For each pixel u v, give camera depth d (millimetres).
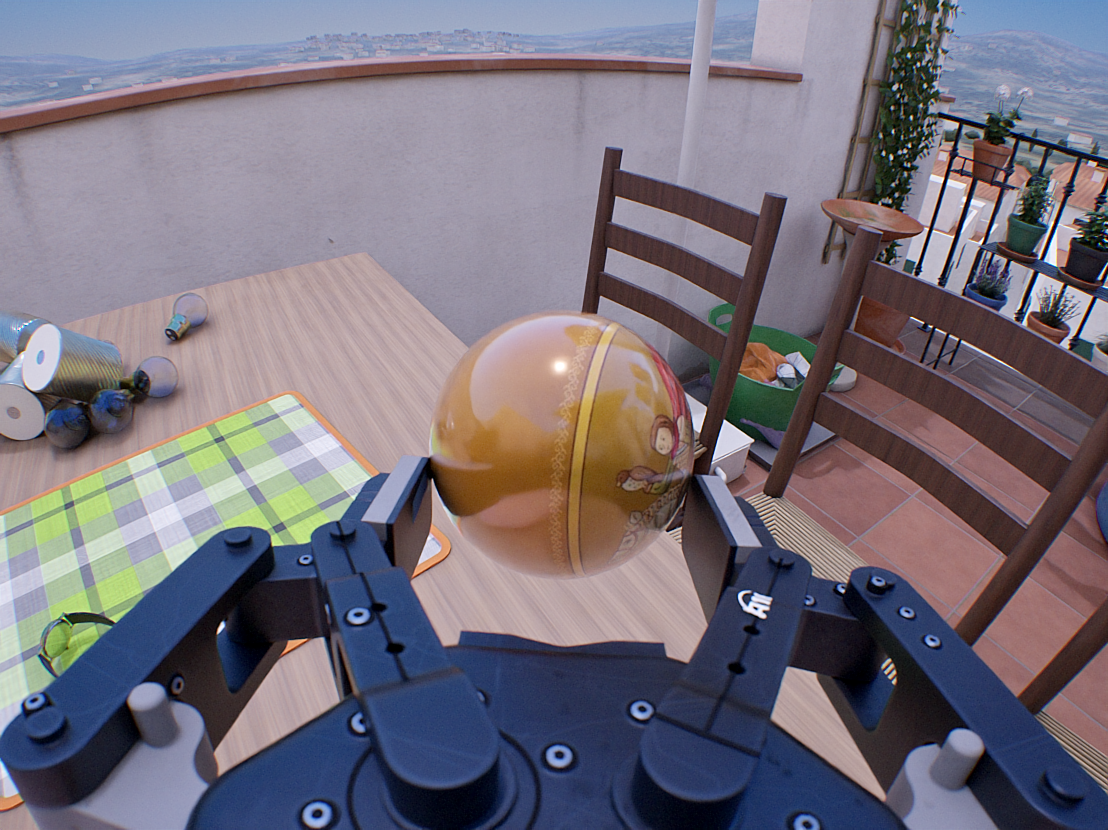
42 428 513
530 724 69
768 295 2092
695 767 54
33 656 322
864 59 1733
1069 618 1207
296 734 64
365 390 608
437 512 466
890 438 746
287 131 995
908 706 80
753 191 1765
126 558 402
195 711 71
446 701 61
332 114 1023
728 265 1879
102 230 894
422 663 70
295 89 963
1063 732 569
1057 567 1348
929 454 704
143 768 61
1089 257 1568
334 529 104
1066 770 56
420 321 742
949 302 640
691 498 147
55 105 780
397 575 87
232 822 51
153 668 68
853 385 2070
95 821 53
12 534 407
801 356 1734
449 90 1119
